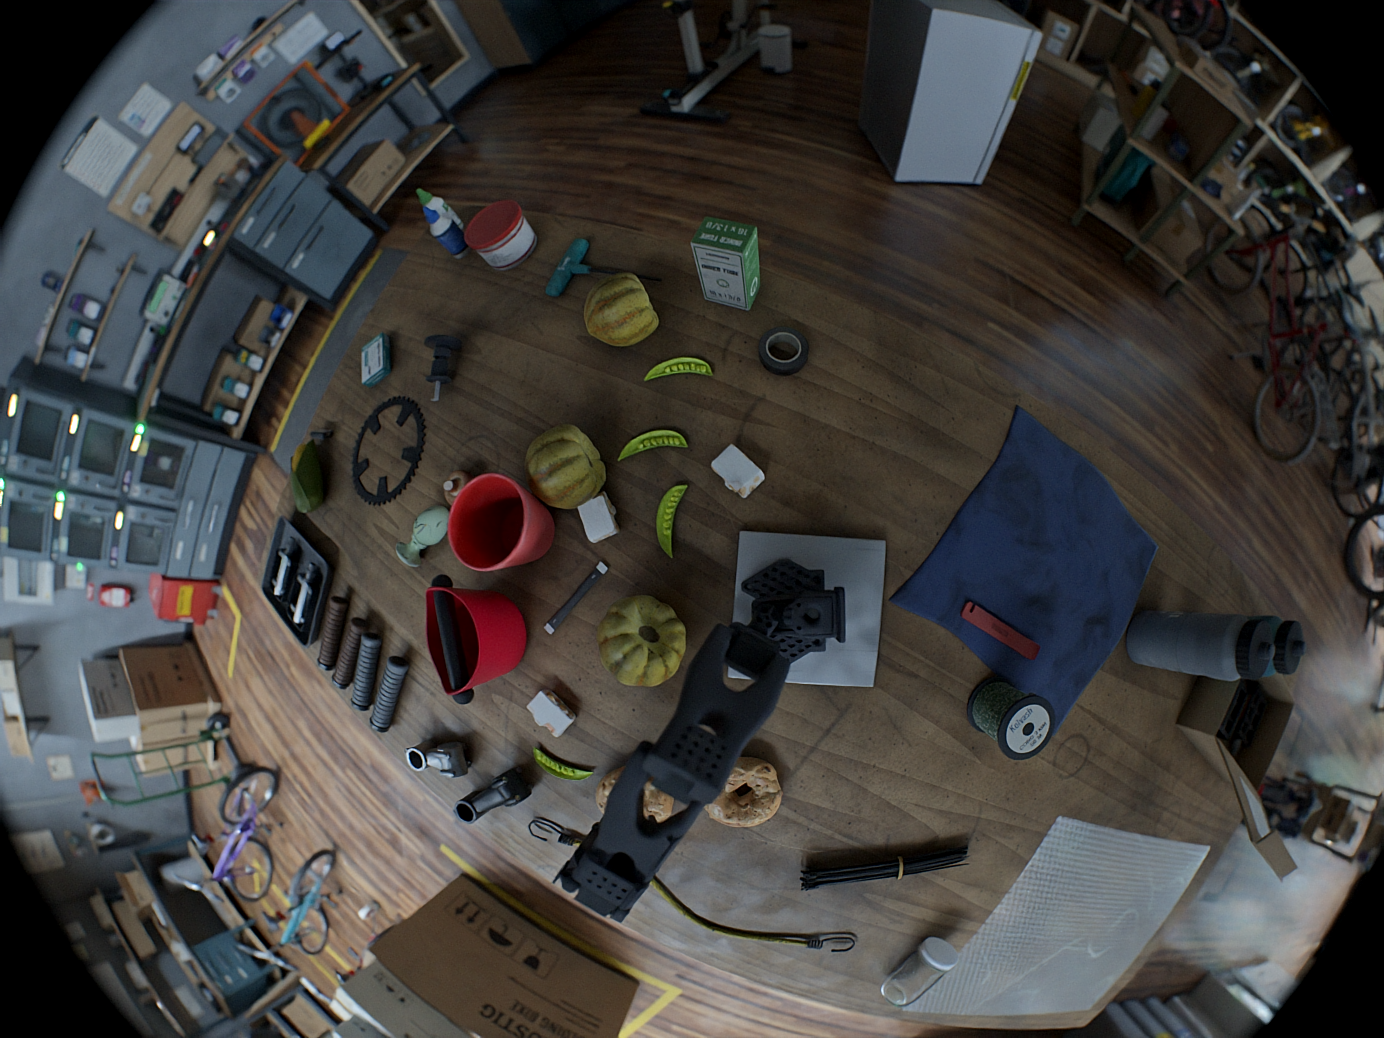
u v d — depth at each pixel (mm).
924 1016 350
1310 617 783
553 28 1755
